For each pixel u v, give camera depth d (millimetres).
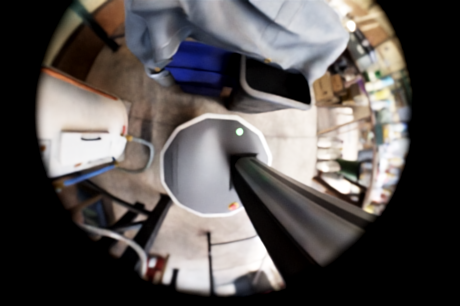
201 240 403
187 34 176
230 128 387
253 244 440
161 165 308
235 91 355
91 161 182
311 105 273
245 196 201
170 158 322
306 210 63
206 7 104
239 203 324
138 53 185
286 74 344
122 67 577
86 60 399
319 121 843
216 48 244
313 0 78
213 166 345
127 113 517
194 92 625
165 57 160
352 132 1085
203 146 355
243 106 440
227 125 387
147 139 533
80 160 111
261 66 332
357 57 359
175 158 325
